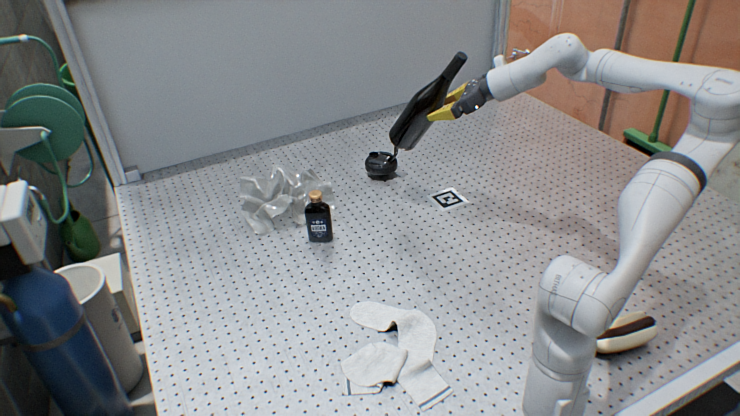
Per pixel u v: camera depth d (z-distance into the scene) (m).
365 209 1.468
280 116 1.811
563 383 0.826
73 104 2.264
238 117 1.745
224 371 1.049
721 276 1.185
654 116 2.313
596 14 2.453
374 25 1.799
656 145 2.247
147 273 1.300
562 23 2.666
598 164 1.590
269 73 1.718
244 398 0.996
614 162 1.595
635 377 0.986
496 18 1.993
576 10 2.558
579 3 2.528
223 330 1.136
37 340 1.399
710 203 1.405
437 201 1.480
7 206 1.245
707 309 1.109
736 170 1.797
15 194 1.286
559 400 0.851
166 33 1.521
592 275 0.743
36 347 1.410
